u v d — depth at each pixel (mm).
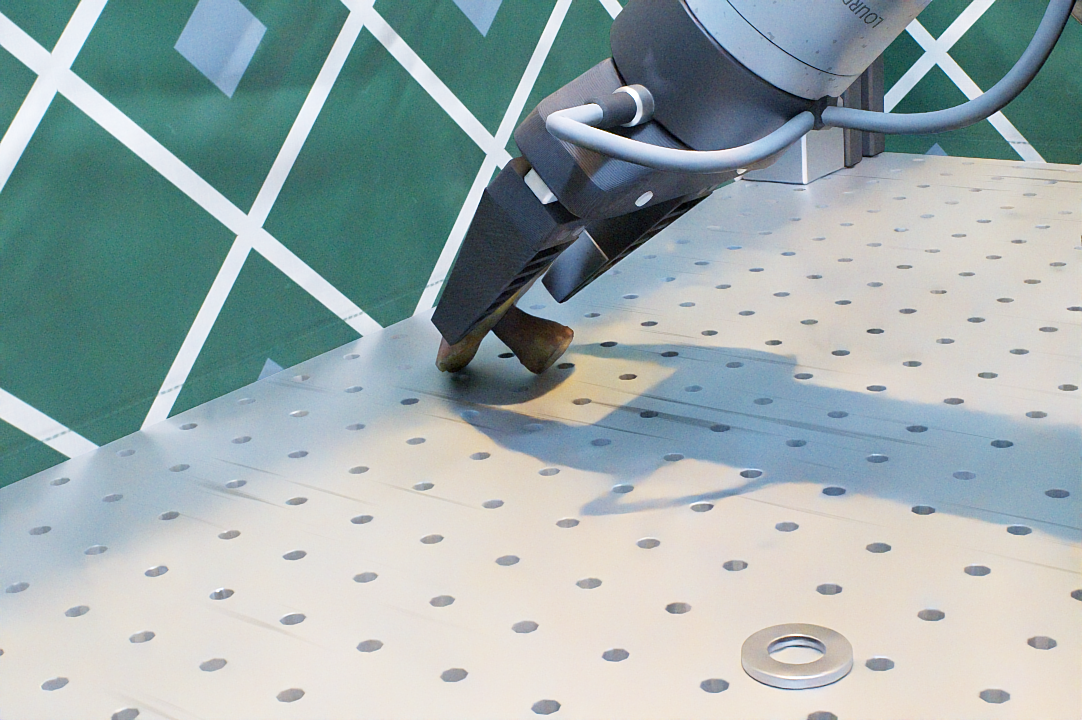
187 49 506
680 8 426
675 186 463
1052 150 757
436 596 384
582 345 557
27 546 432
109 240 493
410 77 588
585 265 539
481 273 477
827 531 400
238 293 537
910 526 399
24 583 411
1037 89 753
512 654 354
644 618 365
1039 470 424
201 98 513
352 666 355
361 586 393
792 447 454
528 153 441
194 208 517
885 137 810
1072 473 421
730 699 329
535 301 612
